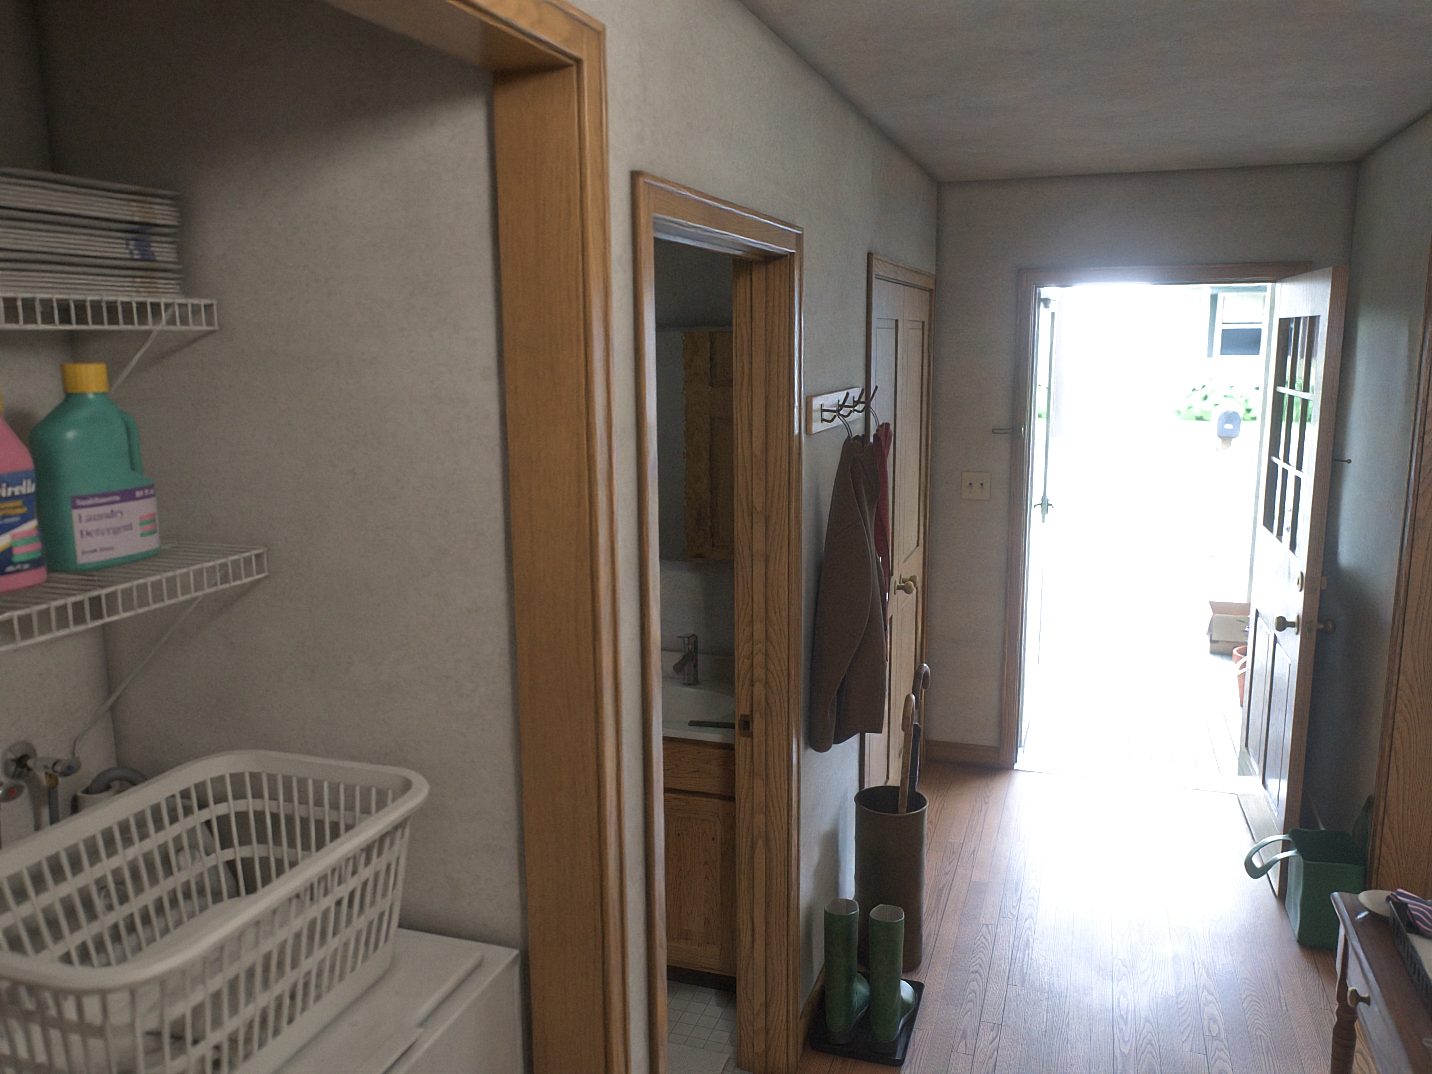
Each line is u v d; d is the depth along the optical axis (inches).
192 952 46.67
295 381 66.74
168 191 64.83
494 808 67.45
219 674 72.53
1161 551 380.22
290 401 67.10
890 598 155.71
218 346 68.09
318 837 72.23
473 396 63.08
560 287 59.44
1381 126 132.84
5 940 55.09
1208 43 94.14
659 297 129.62
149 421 70.79
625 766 68.06
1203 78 107.04
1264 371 259.97
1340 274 131.13
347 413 65.96
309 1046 57.36
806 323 104.08
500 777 66.93
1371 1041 76.78
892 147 140.20
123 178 68.20
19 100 67.56
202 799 74.87
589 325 59.54
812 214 104.18
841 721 110.57
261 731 72.22
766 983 110.23
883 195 136.20
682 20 70.83
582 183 58.30
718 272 126.86
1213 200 166.34
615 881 66.14
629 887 69.64
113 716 76.16
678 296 128.86
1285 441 156.06
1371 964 76.56
